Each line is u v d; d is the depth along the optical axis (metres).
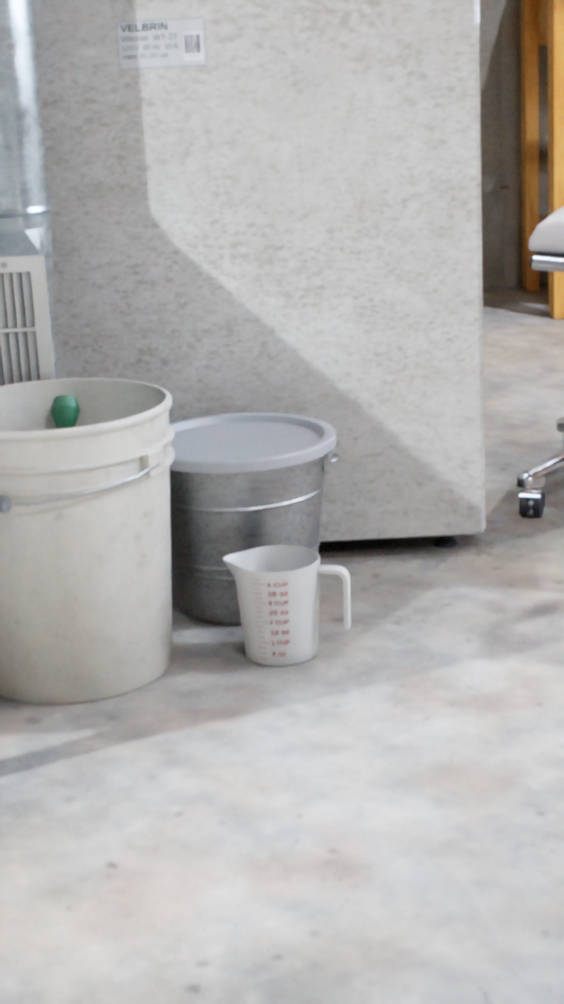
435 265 2.476
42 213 2.321
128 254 2.468
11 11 2.230
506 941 1.523
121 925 1.584
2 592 2.070
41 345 2.263
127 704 2.095
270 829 1.755
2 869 1.701
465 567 2.539
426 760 1.896
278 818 1.778
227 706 2.073
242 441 2.375
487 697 2.060
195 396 2.530
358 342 2.508
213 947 1.538
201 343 2.507
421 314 2.497
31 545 2.033
